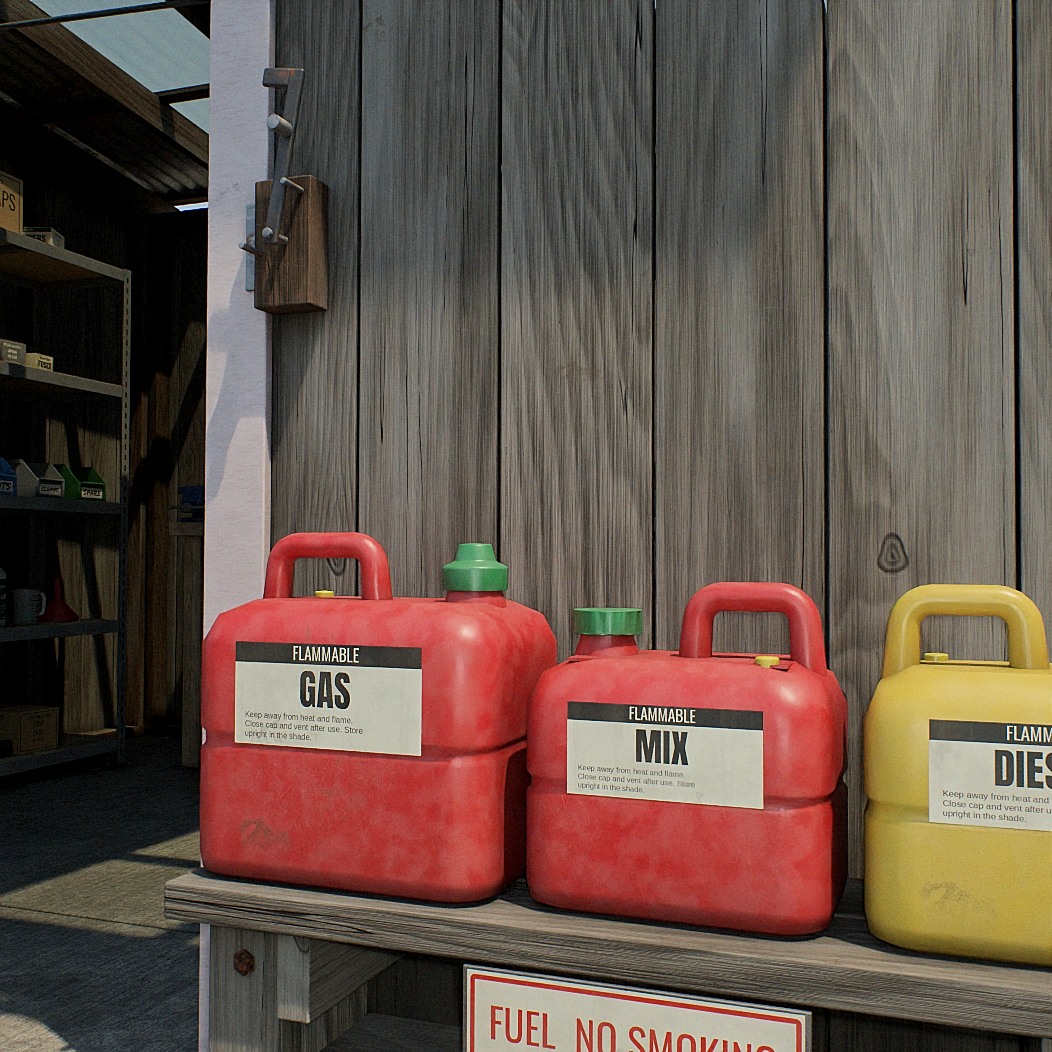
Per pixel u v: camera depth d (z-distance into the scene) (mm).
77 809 3418
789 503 1241
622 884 1039
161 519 4945
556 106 1348
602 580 1313
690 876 1016
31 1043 1771
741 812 1002
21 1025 1839
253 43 1473
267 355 1459
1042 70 1165
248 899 1132
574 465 1329
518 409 1355
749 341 1260
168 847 2974
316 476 1446
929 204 1201
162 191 5092
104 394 4231
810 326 1238
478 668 1087
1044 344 1157
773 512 1247
